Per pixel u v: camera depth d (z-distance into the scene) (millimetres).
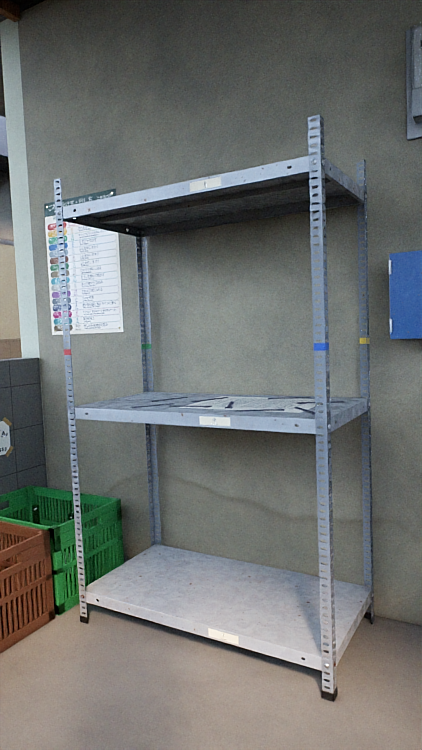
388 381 1792
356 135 1774
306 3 1818
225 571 2015
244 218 1965
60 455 2596
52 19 2382
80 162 2373
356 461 1871
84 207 1748
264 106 1925
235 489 2124
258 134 1945
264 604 1762
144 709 1458
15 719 1439
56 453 2609
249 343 2037
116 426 2403
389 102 1715
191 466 2219
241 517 2122
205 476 2189
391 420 1799
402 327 1610
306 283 1904
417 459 1768
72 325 2481
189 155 2096
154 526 2303
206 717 1418
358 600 1763
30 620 1852
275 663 1635
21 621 1818
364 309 1779
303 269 1905
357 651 1679
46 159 2473
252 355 2035
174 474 2266
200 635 1665
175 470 2262
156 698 1500
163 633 1824
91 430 2481
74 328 2476
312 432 1423
